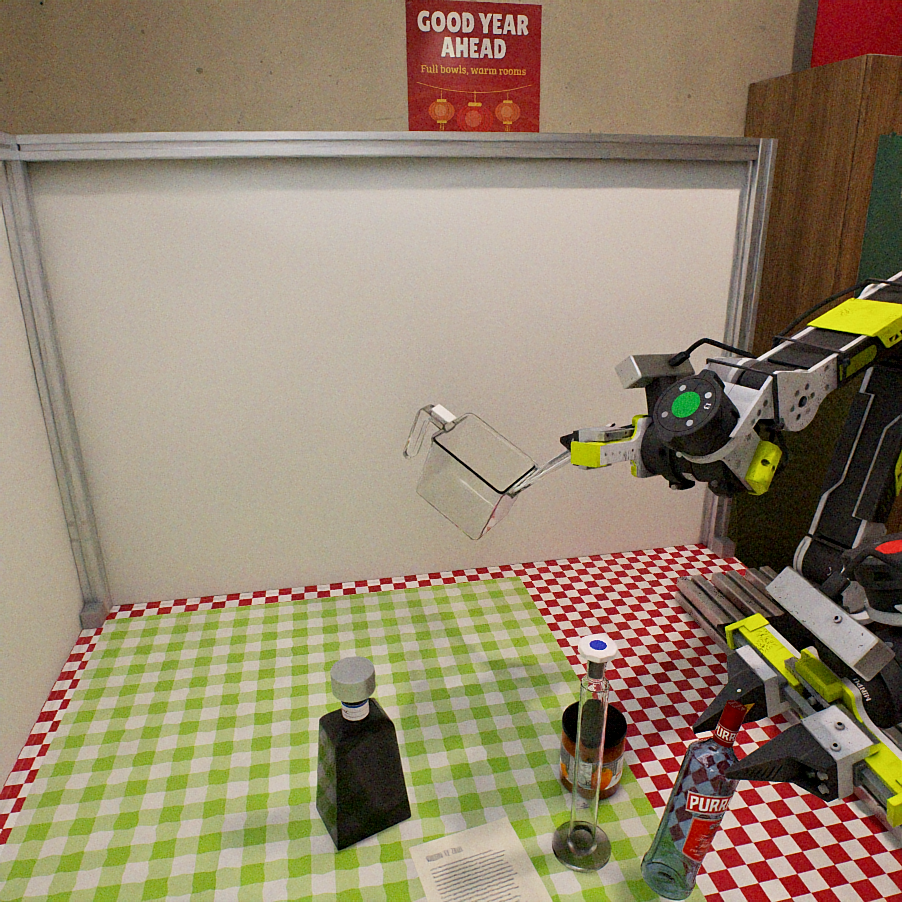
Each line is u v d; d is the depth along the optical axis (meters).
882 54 1.619
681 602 1.042
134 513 1.019
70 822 0.679
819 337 0.671
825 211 1.795
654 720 0.816
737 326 1.083
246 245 0.928
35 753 0.768
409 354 1.021
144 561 1.046
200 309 0.943
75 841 0.658
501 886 0.614
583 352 1.074
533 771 0.743
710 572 1.142
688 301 1.080
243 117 1.831
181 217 0.901
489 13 1.863
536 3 1.878
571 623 1.009
